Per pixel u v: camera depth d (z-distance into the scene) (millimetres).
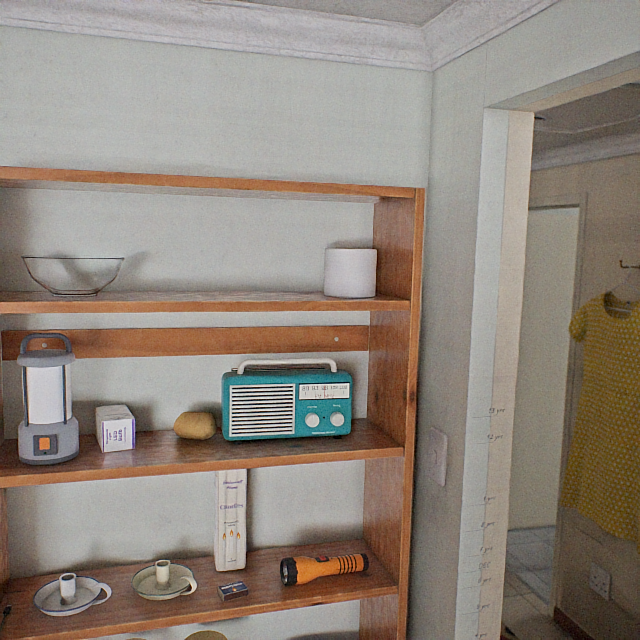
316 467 1488
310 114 1378
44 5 1185
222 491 1328
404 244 1267
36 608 1205
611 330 2578
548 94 1114
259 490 1456
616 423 2547
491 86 1209
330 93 1385
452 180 1361
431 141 1455
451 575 1386
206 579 1322
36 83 1222
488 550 1372
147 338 1325
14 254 1249
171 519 1406
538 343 3950
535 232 3846
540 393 4000
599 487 2655
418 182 1469
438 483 1421
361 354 1484
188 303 1123
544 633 3001
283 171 1378
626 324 2495
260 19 1277
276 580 1325
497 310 1303
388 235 1347
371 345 1452
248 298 1202
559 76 1016
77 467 1124
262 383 1262
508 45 1152
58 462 1136
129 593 1263
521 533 4041
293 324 1428
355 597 1293
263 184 1133
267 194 1226
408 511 1297
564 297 3954
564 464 3025
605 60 916
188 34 1276
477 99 1258
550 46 1037
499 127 1251
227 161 1342
